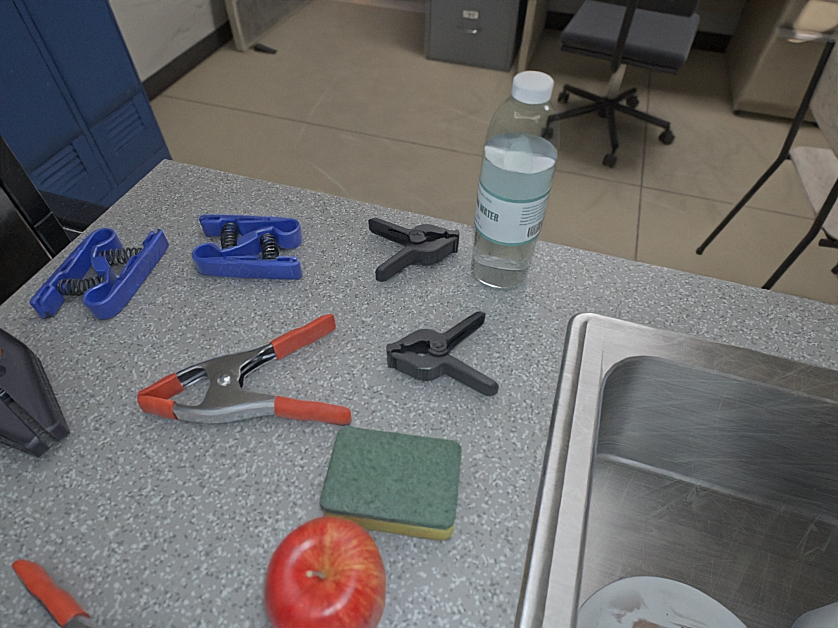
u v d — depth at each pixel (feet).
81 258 1.752
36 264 1.973
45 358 1.558
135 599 1.150
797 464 1.704
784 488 1.805
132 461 1.355
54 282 1.667
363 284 1.769
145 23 7.915
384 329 1.645
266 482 1.323
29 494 1.296
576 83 8.943
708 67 9.392
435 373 1.483
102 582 1.171
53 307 1.652
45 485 1.311
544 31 10.306
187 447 1.382
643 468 1.945
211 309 1.689
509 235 1.558
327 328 1.605
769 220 6.659
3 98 4.771
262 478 1.330
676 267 6.090
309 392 1.494
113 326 1.640
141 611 1.135
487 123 8.076
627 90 8.060
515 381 1.527
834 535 1.799
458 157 7.476
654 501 1.867
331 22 10.457
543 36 10.155
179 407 1.380
